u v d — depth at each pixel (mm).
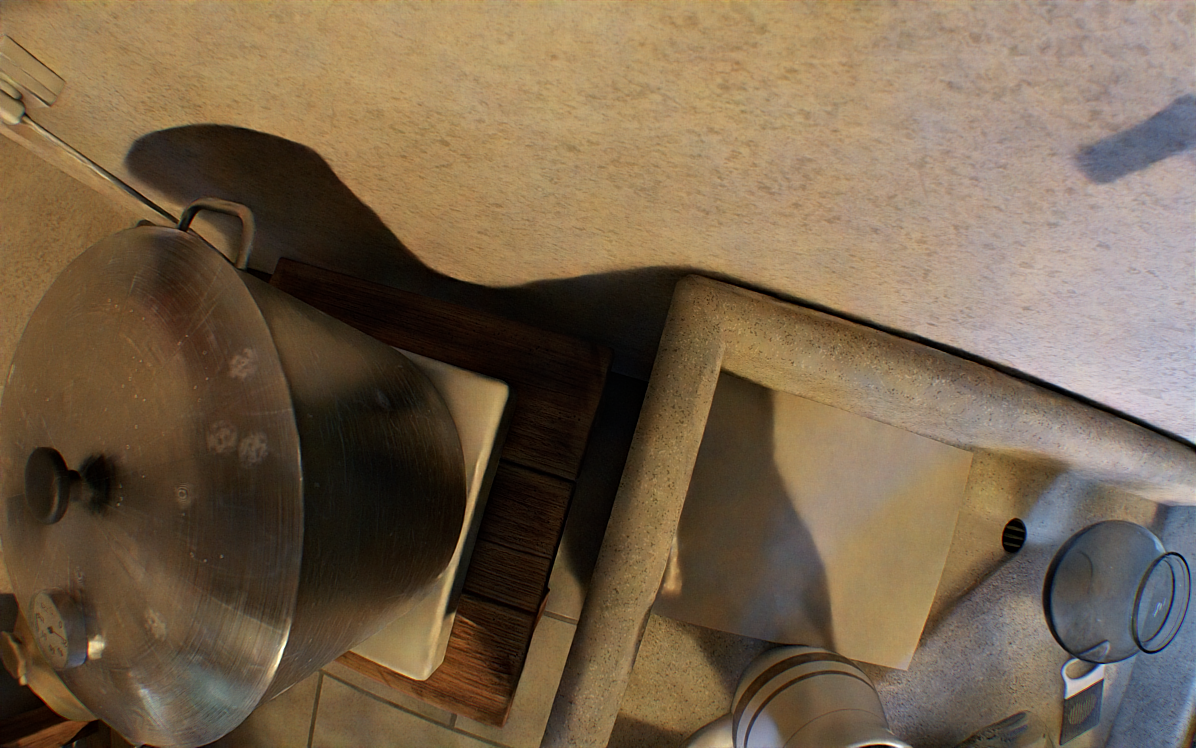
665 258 381
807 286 350
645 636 415
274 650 195
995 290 260
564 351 582
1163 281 176
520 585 539
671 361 356
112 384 205
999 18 110
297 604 208
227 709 188
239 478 202
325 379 266
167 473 197
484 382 506
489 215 392
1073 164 148
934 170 190
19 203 509
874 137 186
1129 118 114
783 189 246
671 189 281
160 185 539
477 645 528
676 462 342
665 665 410
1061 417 337
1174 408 293
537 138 265
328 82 248
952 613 407
